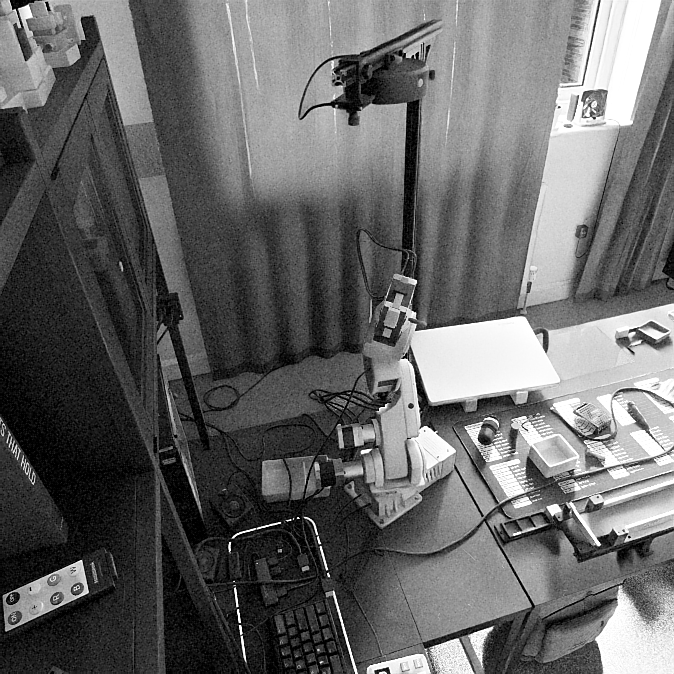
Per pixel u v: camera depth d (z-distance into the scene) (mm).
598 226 2688
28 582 457
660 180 2603
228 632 938
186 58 1764
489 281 2687
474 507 1150
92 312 436
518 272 2718
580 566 1033
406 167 1019
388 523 1123
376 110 2049
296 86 1911
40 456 515
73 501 532
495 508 1138
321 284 2417
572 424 1317
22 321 429
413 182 1030
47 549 491
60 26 632
